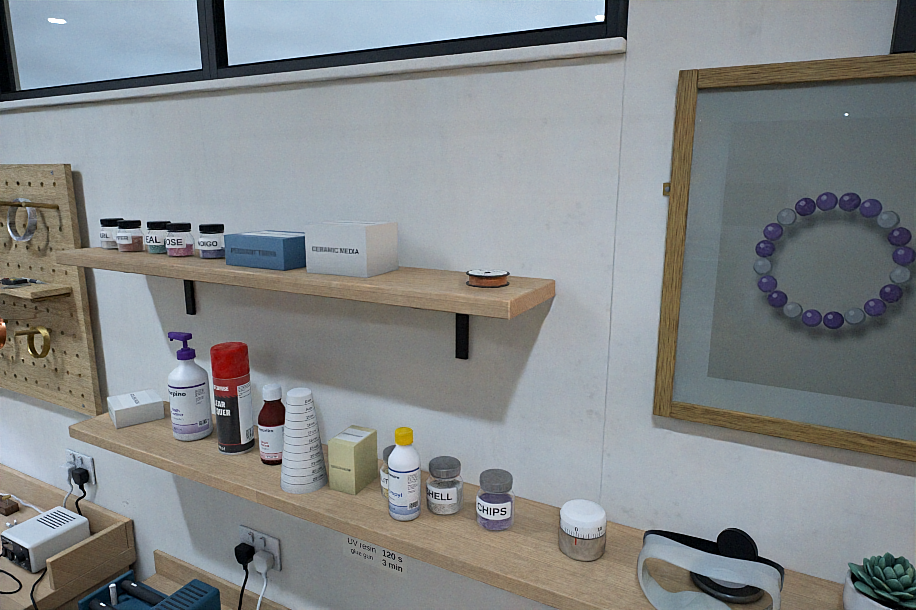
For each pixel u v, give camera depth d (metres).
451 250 0.934
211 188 1.162
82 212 1.378
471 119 0.878
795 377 0.722
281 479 0.973
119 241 1.134
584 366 0.864
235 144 1.111
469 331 0.945
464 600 1.049
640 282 0.805
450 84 0.884
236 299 1.186
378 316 1.025
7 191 1.453
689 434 0.810
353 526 0.879
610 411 0.858
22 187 1.418
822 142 0.666
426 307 0.772
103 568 1.453
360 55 1.082
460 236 0.922
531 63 0.821
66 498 1.582
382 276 0.879
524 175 0.855
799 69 0.657
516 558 0.797
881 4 0.633
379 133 0.958
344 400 1.098
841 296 0.684
